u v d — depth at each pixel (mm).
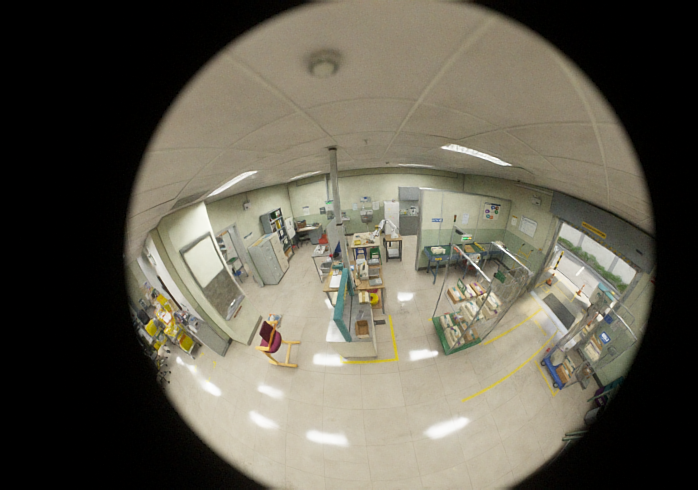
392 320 2590
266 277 3152
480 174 4012
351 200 5502
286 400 941
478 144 944
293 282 3480
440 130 814
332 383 1421
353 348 1598
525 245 2891
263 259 2860
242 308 1692
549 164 597
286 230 4403
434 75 205
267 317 2298
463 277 3524
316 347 1956
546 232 2096
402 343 2141
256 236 3025
